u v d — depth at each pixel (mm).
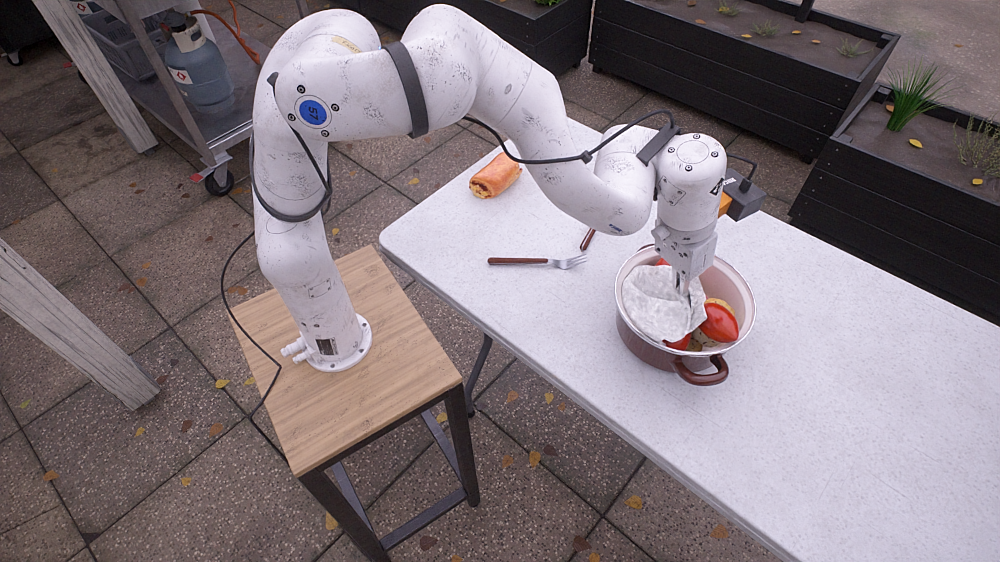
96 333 1455
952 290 1853
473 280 1082
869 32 2279
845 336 979
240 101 2343
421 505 1528
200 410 1727
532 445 1627
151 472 1608
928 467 832
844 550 764
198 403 1743
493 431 1657
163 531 1504
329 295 836
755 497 812
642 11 2453
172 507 1543
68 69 3031
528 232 1159
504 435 1648
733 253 1107
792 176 2328
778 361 952
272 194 673
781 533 780
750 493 815
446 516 1508
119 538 1496
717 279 982
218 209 2297
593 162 1294
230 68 2511
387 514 1516
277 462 1616
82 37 2091
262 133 617
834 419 883
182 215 2281
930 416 882
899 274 1986
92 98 2844
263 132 615
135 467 1619
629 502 1516
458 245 1141
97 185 2414
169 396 1761
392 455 1620
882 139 1888
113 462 1630
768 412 894
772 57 2189
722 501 811
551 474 1572
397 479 1580
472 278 1085
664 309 923
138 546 1482
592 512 1504
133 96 2418
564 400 1714
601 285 1066
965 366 936
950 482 817
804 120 2250
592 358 965
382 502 1536
